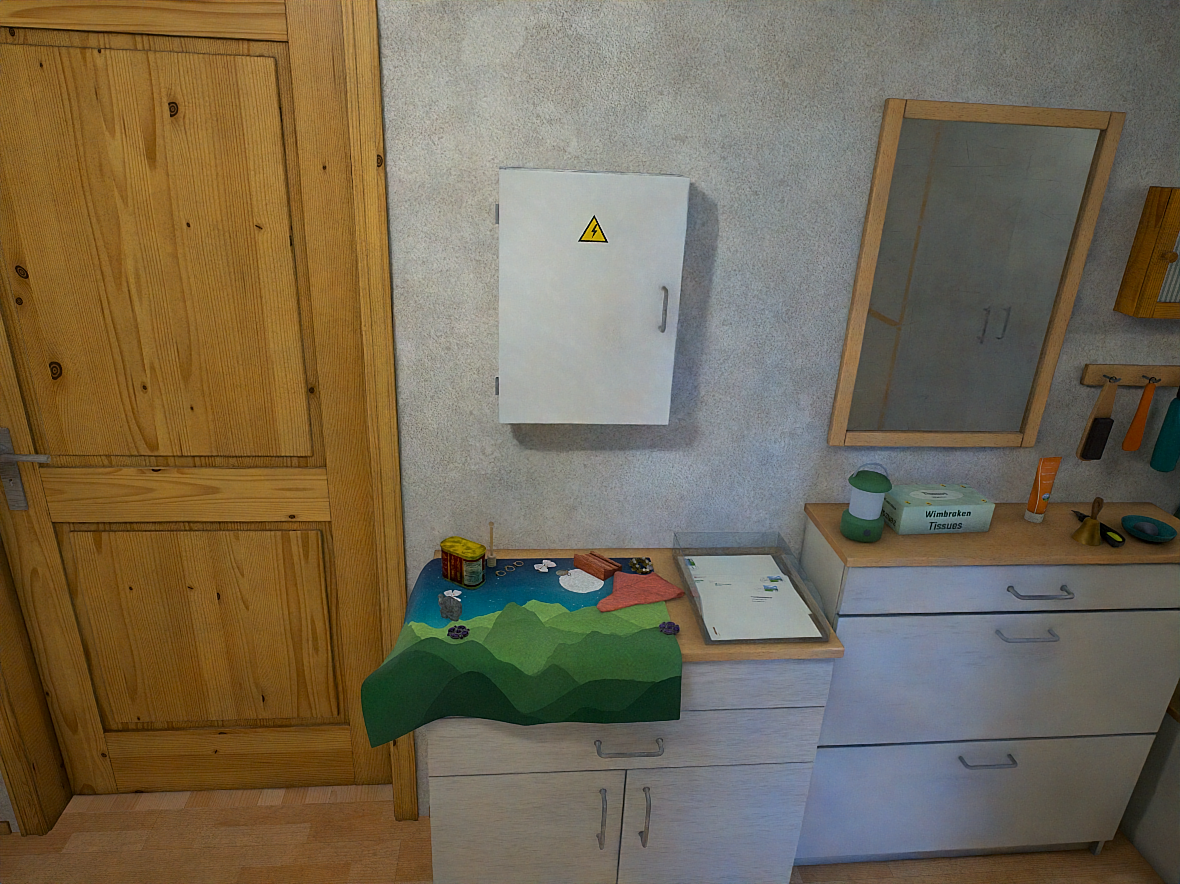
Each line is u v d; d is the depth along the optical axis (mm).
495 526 1840
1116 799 2032
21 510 1828
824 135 1573
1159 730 2092
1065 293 1727
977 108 1558
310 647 2051
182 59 1512
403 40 1437
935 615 1744
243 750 2155
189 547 1909
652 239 1517
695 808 1705
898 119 1551
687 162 1568
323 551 1956
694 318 1693
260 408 1793
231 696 2087
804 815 1943
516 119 1507
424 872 2002
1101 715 1910
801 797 1723
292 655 2055
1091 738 1937
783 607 1665
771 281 1678
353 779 2231
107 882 1932
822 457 1853
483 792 1629
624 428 1776
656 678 1513
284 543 1929
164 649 2012
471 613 1606
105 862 1983
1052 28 1536
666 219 1505
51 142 1545
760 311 1701
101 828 2075
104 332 1694
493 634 1544
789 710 1624
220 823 2109
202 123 1558
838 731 1846
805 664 1581
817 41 1505
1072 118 1583
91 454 1796
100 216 1605
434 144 1510
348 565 1966
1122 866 2111
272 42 1523
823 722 1831
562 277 1528
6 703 1882
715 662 1557
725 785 1688
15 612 1908
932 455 1880
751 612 1645
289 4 1492
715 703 1597
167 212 1615
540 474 1800
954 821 2004
